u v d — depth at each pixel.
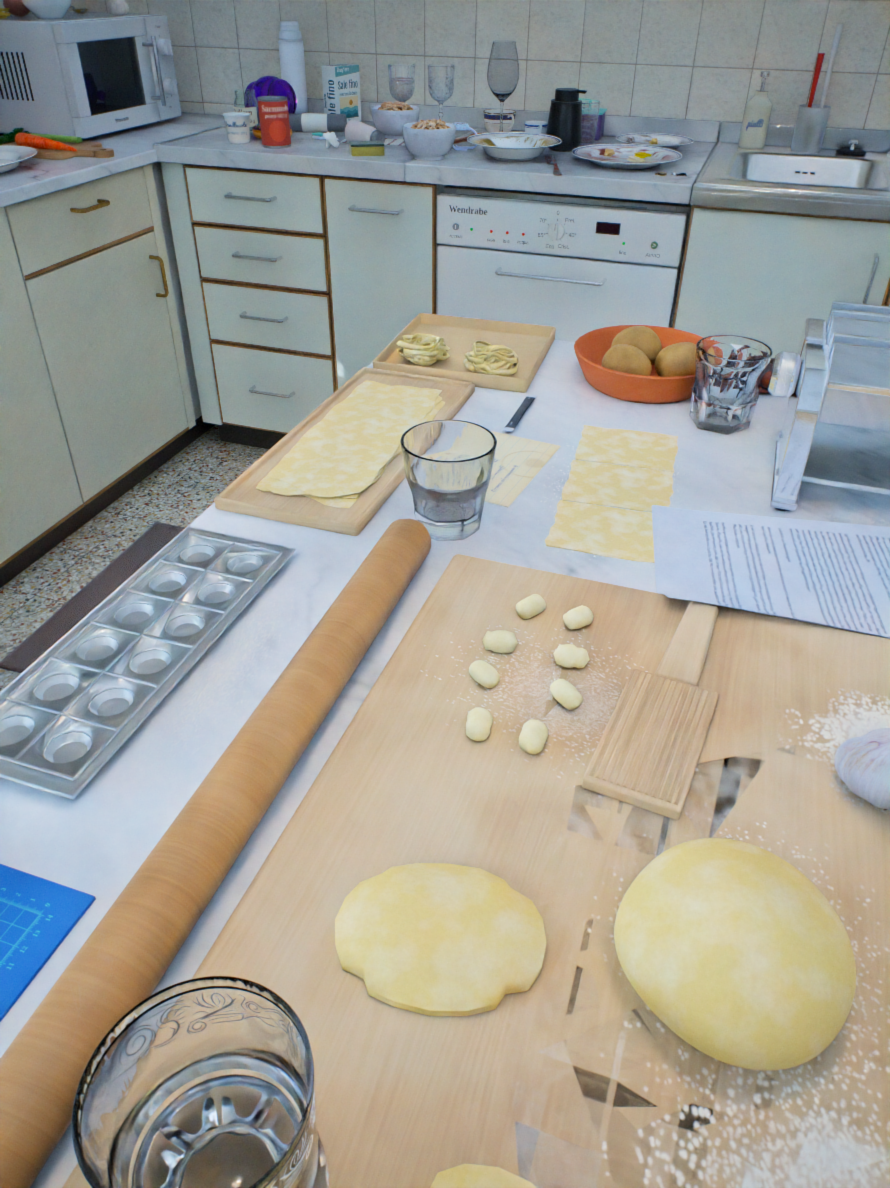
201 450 2.798
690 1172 0.365
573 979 0.434
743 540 0.802
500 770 0.546
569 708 0.587
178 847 0.471
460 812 0.519
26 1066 0.377
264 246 2.339
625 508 0.849
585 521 0.826
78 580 2.208
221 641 0.679
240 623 0.698
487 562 0.736
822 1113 0.385
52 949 0.464
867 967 0.441
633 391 1.037
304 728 0.562
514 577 0.718
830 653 0.642
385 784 0.536
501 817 0.516
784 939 0.392
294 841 0.501
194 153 2.237
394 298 2.298
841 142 2.264
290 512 0.815
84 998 0.402
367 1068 0.399
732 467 0.921
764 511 0.847
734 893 0.410
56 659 0.640
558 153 2.204
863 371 0.779
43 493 2.154
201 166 2.273
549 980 0.434
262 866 0.488
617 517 0.832
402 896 0.458
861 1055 0.405
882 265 1.887
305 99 2.565
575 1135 0.377
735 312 2.038
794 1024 0.377
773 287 1.982
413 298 2.281
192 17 2.652
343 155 2.158
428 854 0.494
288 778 0.566
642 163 1.986
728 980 0.383
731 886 0.414
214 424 2.946
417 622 0.668
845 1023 0.417
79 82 2.248
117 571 2.232
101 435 2.314
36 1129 0.365
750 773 0.546
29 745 0.571
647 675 0.605
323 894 0.473
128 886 0.456
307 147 2.246
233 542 0.770
